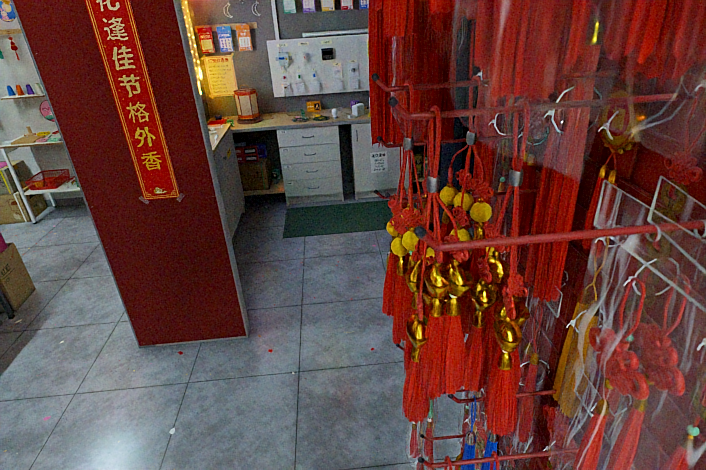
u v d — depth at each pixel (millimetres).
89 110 2049
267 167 4386
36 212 4535
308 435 2103
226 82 4308
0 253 3053
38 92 4126
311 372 2453
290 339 2698
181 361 2585
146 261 2431
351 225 3963
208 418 2221
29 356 2696
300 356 2567
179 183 2242
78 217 4461
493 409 389
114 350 2701
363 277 3240
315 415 2201
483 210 420
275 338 2714
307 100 4448
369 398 2274
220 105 4406
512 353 394
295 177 4275
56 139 4038
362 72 4269
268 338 2718
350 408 2226
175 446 2091
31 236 4142
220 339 2721
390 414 2181
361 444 2046
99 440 2144
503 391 379
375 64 601
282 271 3372
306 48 4134
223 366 2531
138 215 2304
